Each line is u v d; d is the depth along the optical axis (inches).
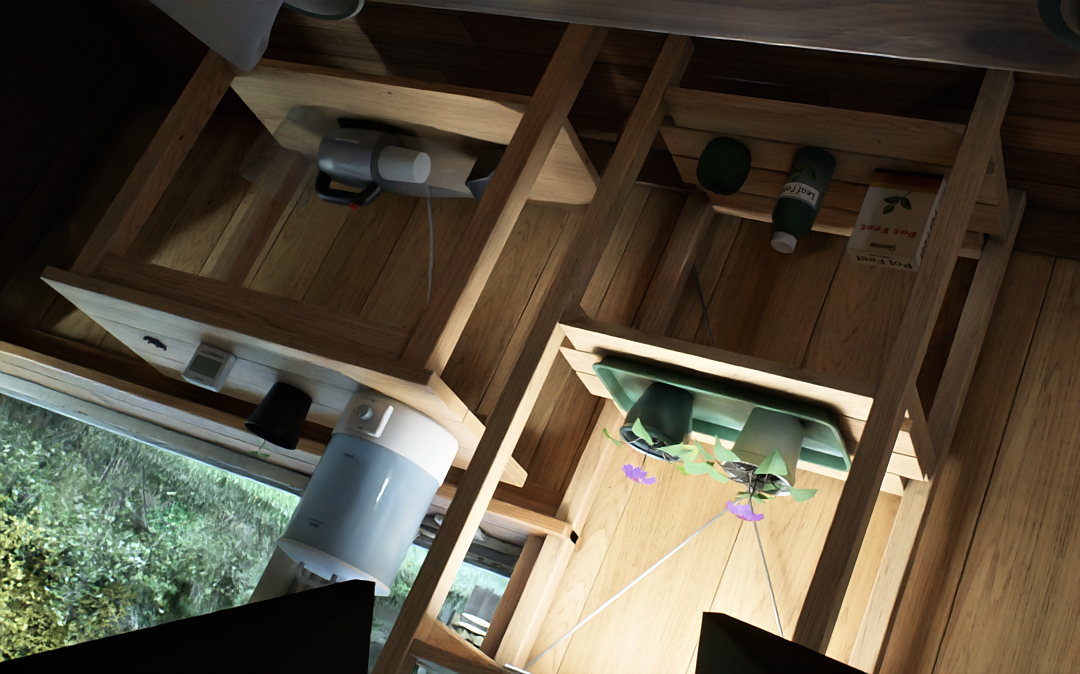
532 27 86.62
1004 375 76.69
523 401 70.55
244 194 106.40
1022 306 78.54
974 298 77.29
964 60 25.48
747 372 67.22
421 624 65.77
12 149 103.45
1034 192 79.78
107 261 84.97
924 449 70.09
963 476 74.43
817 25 26.38
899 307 81.26
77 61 107.22
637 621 76.53
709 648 3.65
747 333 83.96
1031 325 77.72
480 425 75.26
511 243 94.34
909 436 65.91
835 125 73.55
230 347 80.08
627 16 28.77
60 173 107.41
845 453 68.70
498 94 80.46
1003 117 70.78
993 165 71.86
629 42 83.53
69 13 105.34
